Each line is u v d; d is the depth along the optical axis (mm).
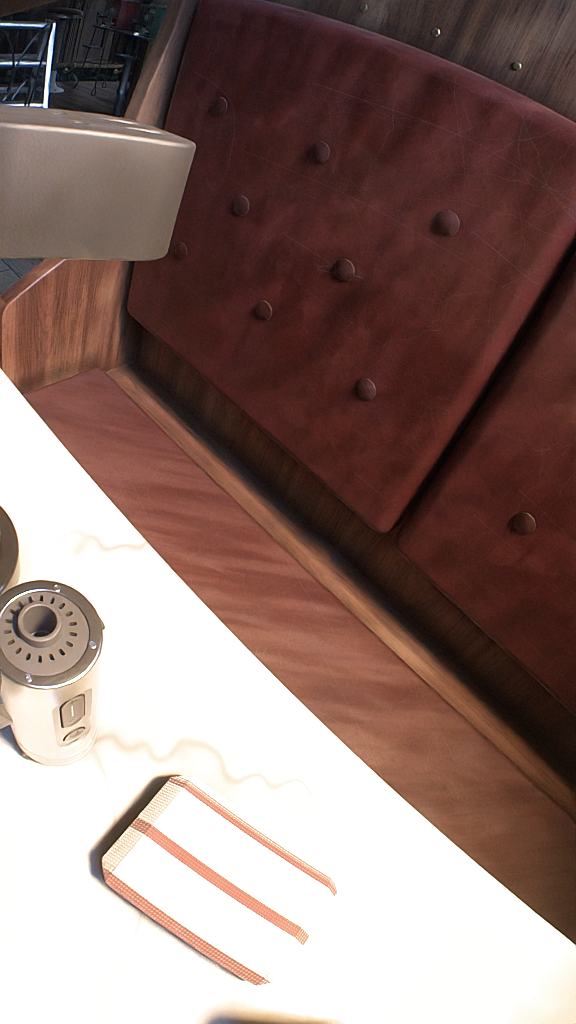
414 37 443
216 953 199
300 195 553
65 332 796
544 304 496
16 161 78
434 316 519
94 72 4387
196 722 292
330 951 225
